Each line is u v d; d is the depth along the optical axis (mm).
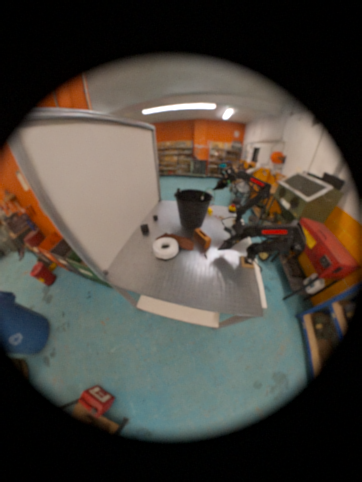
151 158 967
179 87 1365
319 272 685
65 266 1437
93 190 486
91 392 508
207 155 4966
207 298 541
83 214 464
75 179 375
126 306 1300
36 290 1370
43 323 935
